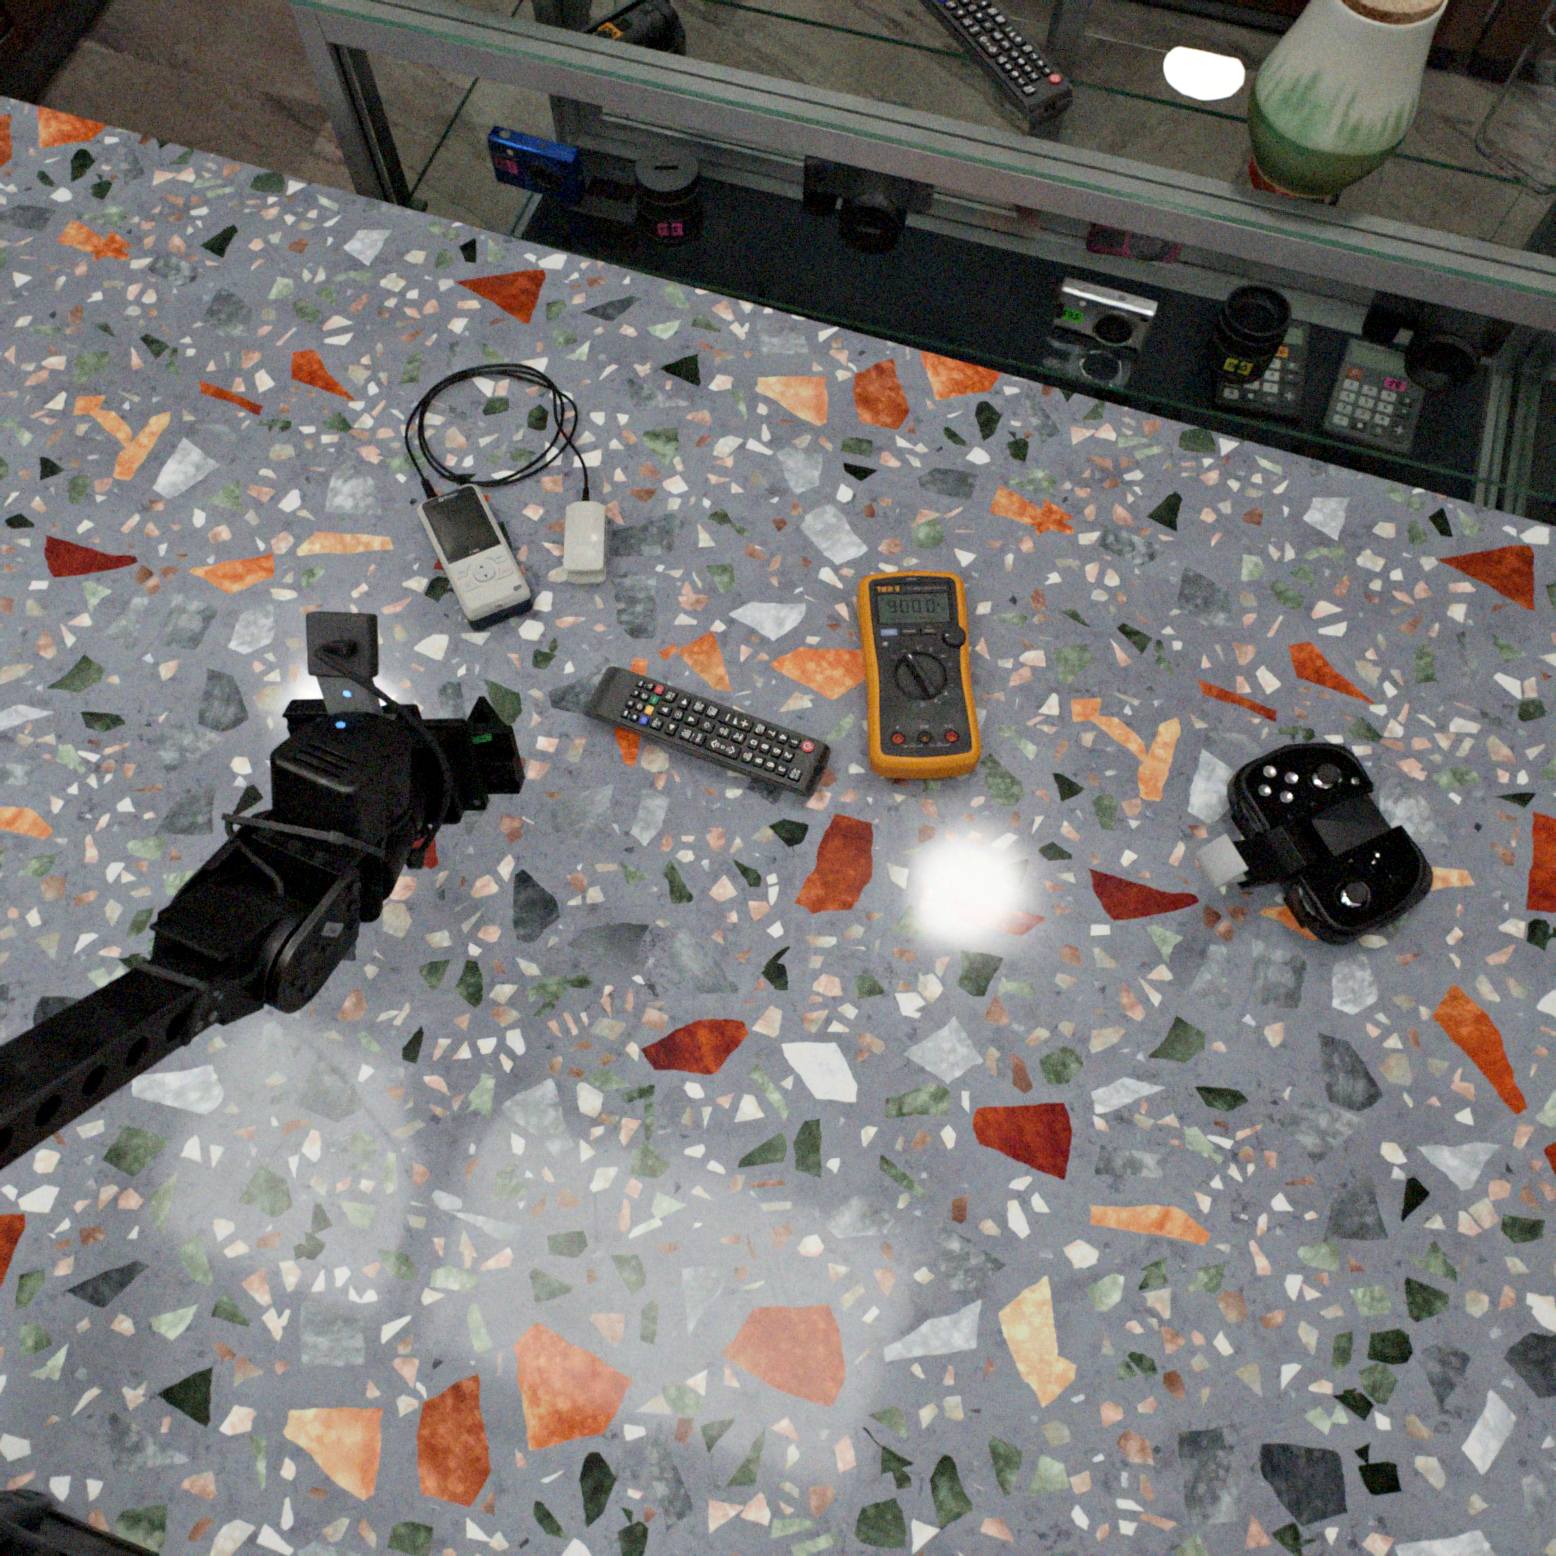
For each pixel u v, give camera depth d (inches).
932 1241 36.28
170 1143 37.18
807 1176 36.91
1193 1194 36.77
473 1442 34.38
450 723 32.99
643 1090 37.79
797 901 39.92
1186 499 45.38
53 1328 35.37
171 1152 37.09
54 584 43.93
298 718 34.19
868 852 40.52
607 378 47.20
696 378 47.21
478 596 42.46
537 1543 33.52
